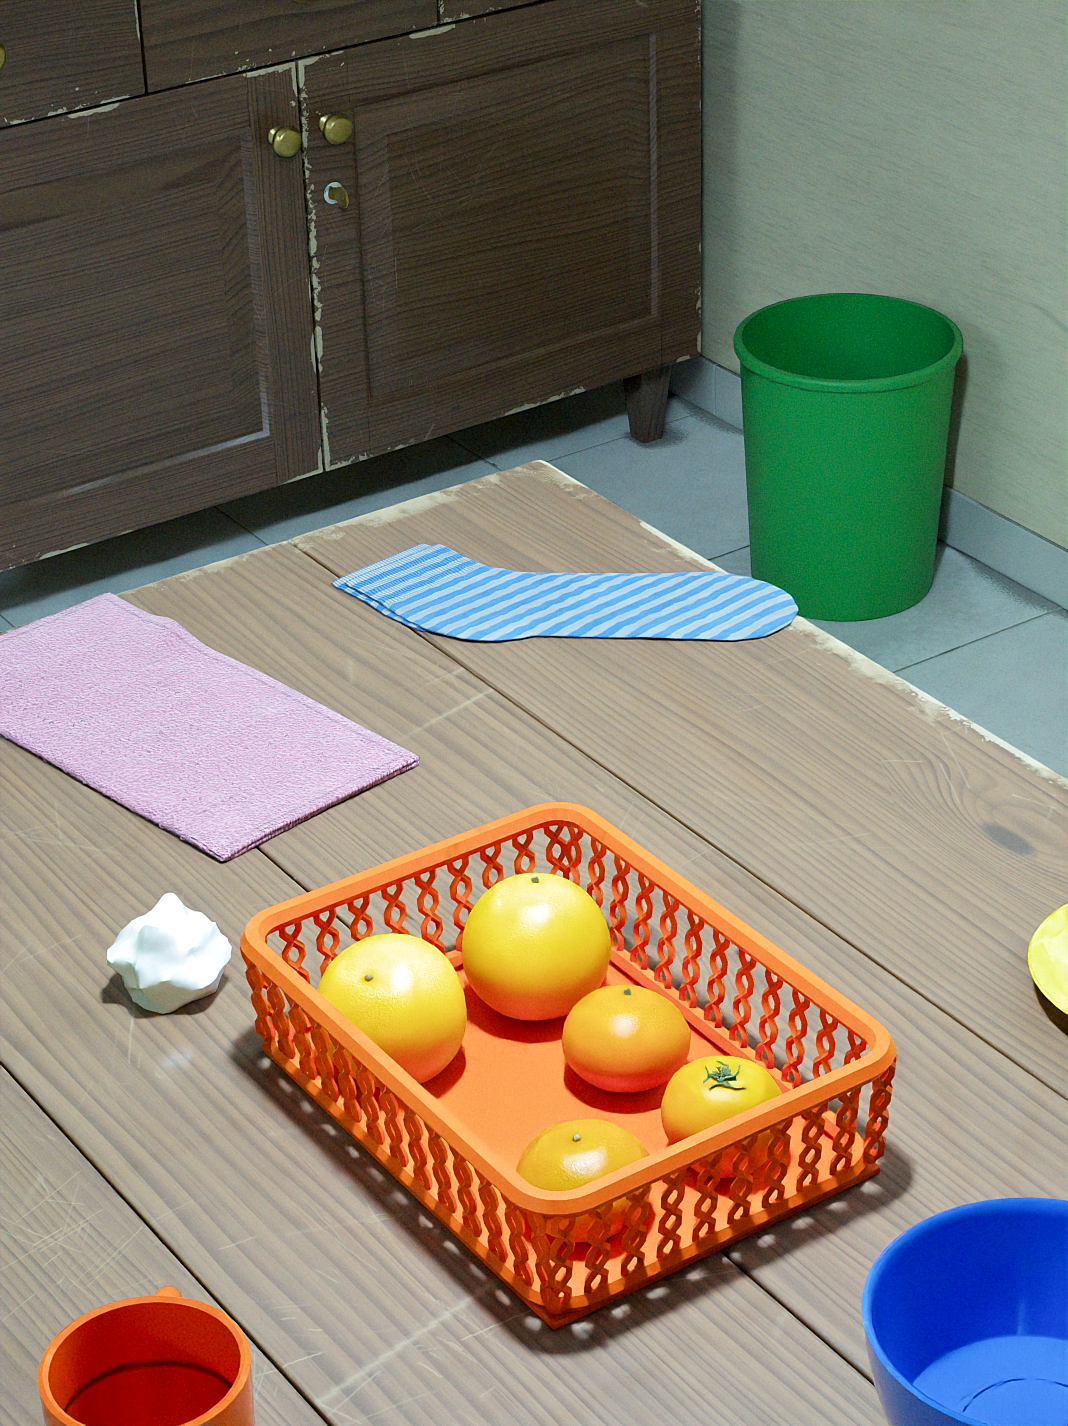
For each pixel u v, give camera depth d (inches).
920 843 66.20
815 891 64.72
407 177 135.60
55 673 73.16
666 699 71.77
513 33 135.66
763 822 67.08
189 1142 58.00
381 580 76.86
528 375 143.95
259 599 76.54
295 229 133.31
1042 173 129.57
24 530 131.67
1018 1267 51.28
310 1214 56.10
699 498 147.00
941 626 135.56
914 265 138.52
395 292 137.75
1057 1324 51.42
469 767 69.39
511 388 143.69
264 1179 57.00
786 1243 55.06
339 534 79.47
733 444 152.02
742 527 144.27
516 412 155.90
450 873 61.60
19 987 62.48
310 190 132.94
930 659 133.06
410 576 77.00
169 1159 57.58
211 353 133.48
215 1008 61.68
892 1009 61.05
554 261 142.15
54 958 63.34
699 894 59.48
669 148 143.25
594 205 142.16
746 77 144.66
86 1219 56.15
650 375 150.35
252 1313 53.83
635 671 72.94
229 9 127.11
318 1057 57.95
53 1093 59.41
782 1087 58.27
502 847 66.50
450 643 74.35
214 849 66.41
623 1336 53.08
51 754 70.03
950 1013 60.94
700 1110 55.50
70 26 123.32
